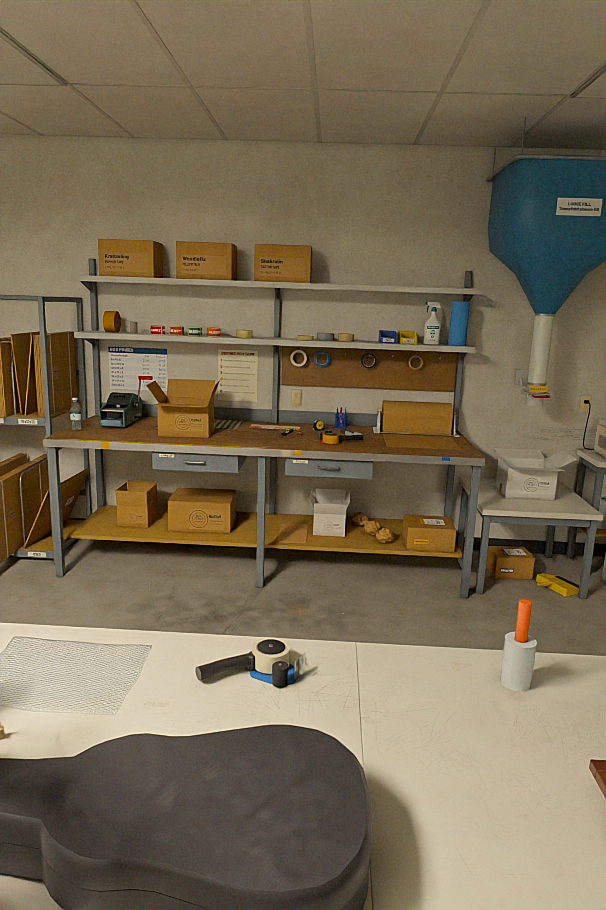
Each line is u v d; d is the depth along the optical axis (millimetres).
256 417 4557
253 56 2702
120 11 2316
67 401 4374
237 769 1181
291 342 4108
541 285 3800
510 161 3546
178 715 1523
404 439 4128
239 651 1808
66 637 1850
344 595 3917
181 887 970
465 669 1758
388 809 1262
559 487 4395
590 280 4245
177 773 1166
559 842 1199
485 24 2317
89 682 1640
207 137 4102
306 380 4465
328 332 4405
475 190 4150
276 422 4519
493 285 4282
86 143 4196
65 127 3977
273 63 2774
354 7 2220
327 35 2462
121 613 3601
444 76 2859
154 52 2696
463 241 4226
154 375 4529
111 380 4552
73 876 992
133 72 2948
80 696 1582
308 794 1128
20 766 1170
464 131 3749
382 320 4369
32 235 4348
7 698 1564
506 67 2726
